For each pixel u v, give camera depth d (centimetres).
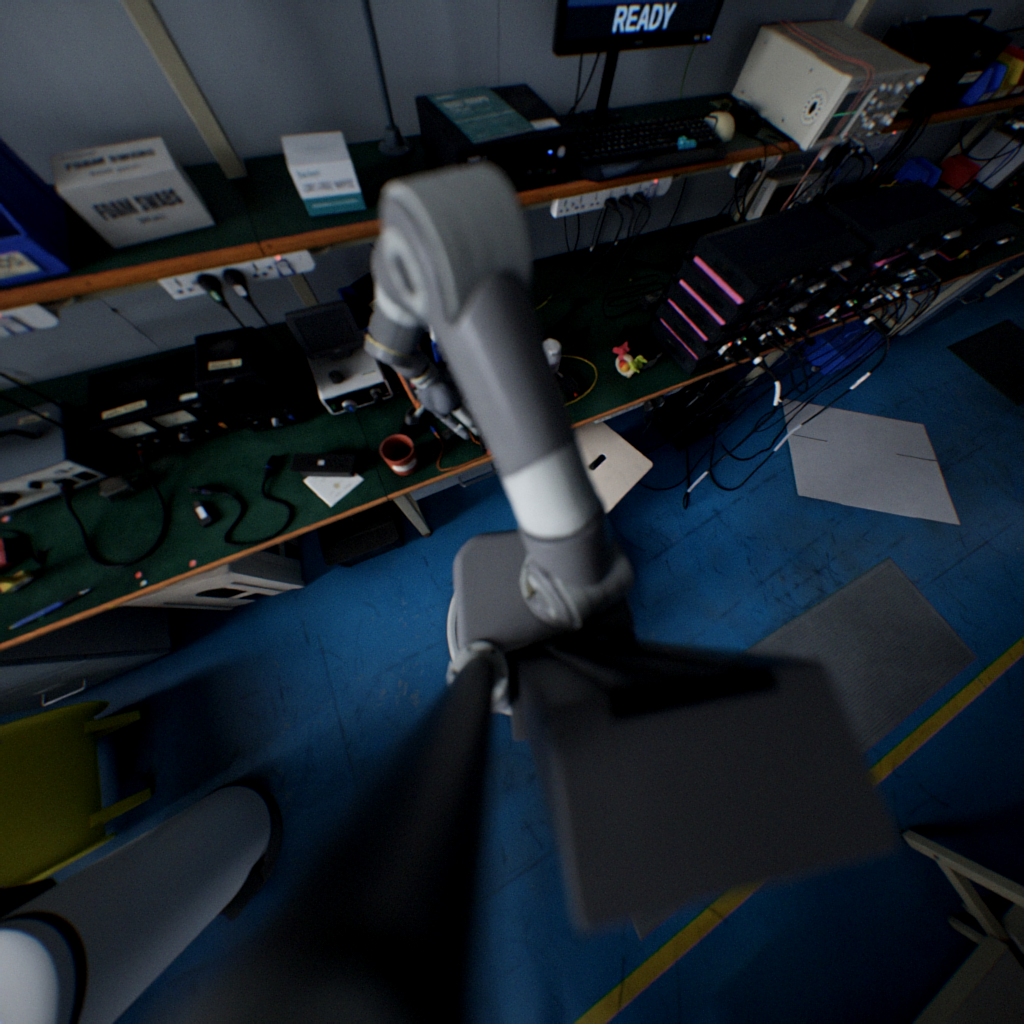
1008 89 118.1
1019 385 219.2
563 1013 99.9
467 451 92.1
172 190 57.8
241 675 126.7
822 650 145.4
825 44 88.7
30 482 72.9
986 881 100.8
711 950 107.3
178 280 61.5
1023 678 147.4
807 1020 102.9
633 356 110.3
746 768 19.4
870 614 153.1
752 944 108.6
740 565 158.0
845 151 103.5
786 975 106.4
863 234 95.6
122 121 65.1
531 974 102.5
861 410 201.3
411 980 5.0
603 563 39.2
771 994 104.5
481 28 74.8
